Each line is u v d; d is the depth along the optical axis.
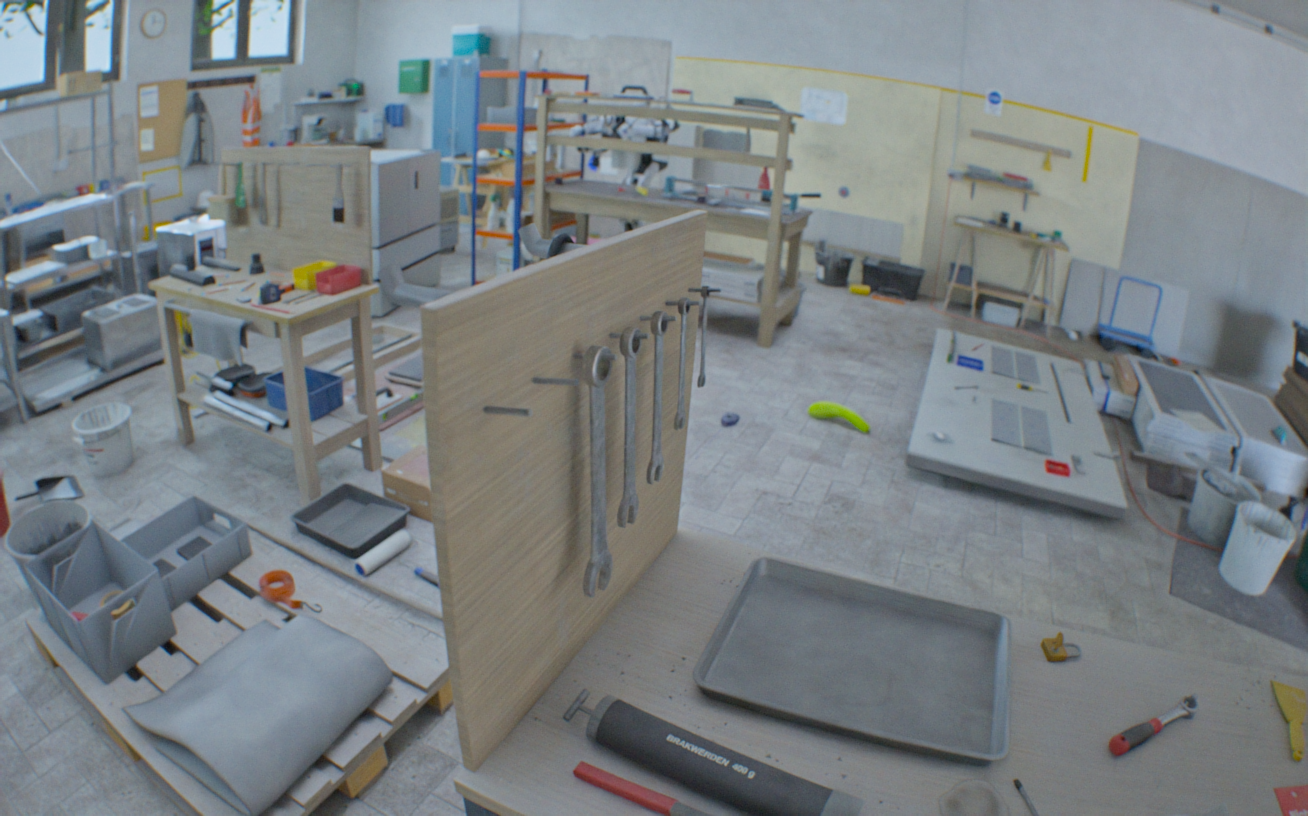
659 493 1.066
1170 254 5.158
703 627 0.981
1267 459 3.160
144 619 1.605
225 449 2.997
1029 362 4.397
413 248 5.030
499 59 7.126
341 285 2.579
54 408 3.184
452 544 0.608
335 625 1.882
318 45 7.465
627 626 0.975
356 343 2.740
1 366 3.647
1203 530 2.706
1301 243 4.457
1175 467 3.313
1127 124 4.987
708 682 0.878
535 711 0.819
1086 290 5.593
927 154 5.872
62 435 2.930
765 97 6.307
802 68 6.094
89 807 1.254
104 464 2.631
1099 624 2.222
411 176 4.804
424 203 5.072
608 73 6.854
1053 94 5.209
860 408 3.876
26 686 1.529
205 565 1.914
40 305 4.879
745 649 0.937
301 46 7.269
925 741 0.751
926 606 1.006
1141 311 5.400
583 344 0.750
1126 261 5.378
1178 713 0.757
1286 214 4.461
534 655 0.801
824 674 0.895
